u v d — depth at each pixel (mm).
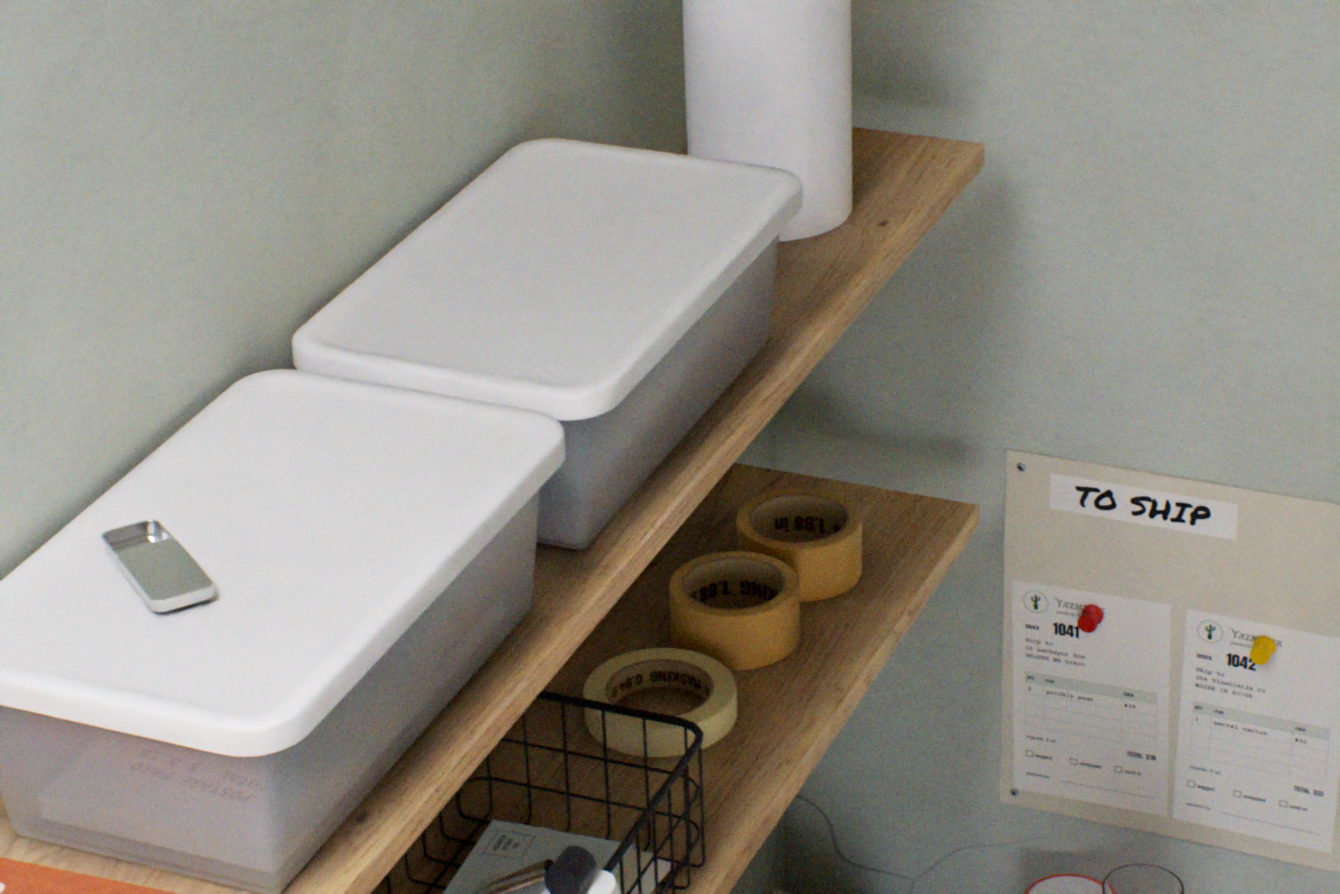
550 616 1827
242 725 1516
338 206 1940
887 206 2325
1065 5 2456
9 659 1581
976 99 2524
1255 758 2696
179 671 1565
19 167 1616
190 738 1528
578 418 1819
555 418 1820
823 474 2747
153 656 1579
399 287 1953
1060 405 2621
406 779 1684
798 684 2345
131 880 1612
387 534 1680
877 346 2666
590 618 1841
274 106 1847
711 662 2331
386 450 1764
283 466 1751
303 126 1883
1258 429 2557
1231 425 2565
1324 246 2461
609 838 2179
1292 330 2505
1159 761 2737
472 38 2074
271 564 1656
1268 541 2595
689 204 2049
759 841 2192
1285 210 2460
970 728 2807
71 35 1640
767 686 2344
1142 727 2728
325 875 1610
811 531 2516
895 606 2438
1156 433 2596
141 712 1533
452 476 1734
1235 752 2702
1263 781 2704
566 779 2172
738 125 2237
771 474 2632
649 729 2255
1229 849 2750
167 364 1782
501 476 1729
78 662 1576
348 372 1865
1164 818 2763
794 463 2754
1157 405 2584
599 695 2296
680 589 2379
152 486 1736
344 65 1918
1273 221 2469
